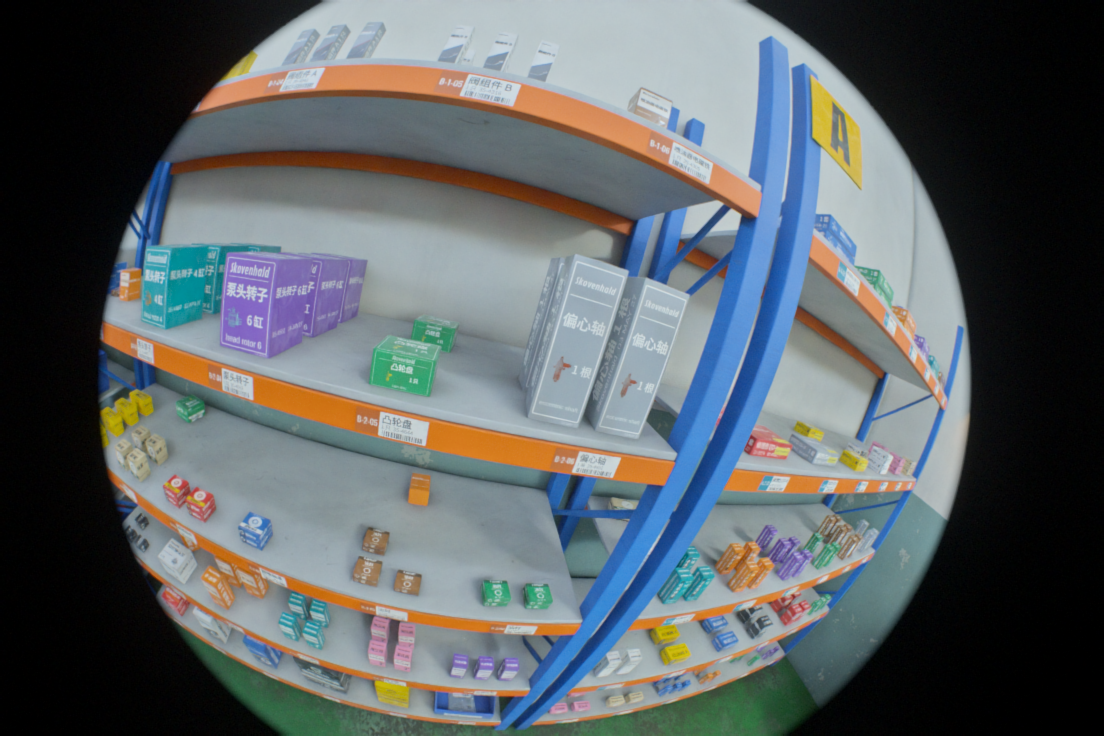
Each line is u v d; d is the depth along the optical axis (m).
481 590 0.548
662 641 0.836
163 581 0.412
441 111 0.360
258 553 0.424
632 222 0.729
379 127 0.431
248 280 0.308
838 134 0.292
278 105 0.295
